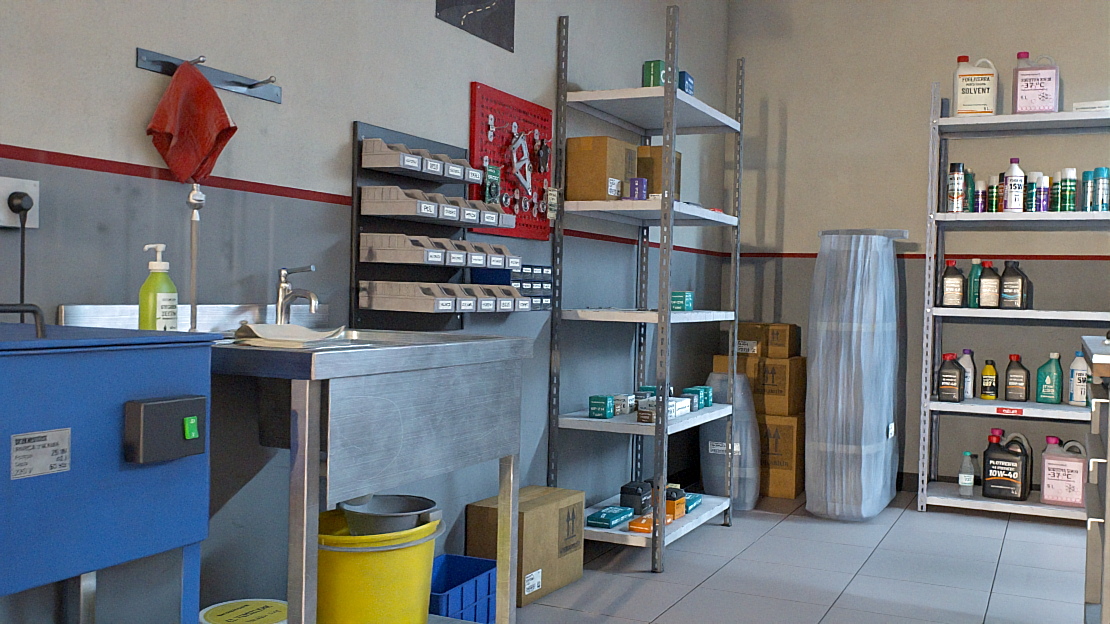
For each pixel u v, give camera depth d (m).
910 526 4.650
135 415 1.441
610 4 4.362
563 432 4.078
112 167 2.111
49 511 1.346
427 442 2.077
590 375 4.295
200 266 2.334
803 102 5.703
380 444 1.932
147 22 2.179
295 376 1.763
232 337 2.175
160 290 1.998
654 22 4.829
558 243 3.931
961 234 5.368
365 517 2.351
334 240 2.760
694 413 4.195
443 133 3.226
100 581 2.116
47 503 1.343
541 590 3.424
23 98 1.926
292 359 1.765
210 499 2.384
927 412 4.959
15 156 1.915
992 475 4.957
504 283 3.348
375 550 2.216
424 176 3.007
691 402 4.256
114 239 2.121
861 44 5.571
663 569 3.796
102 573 2.120
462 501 3.399
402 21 3.010
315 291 2.697
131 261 2.161
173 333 1.570
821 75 5.661
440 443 2.120
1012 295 4.854
